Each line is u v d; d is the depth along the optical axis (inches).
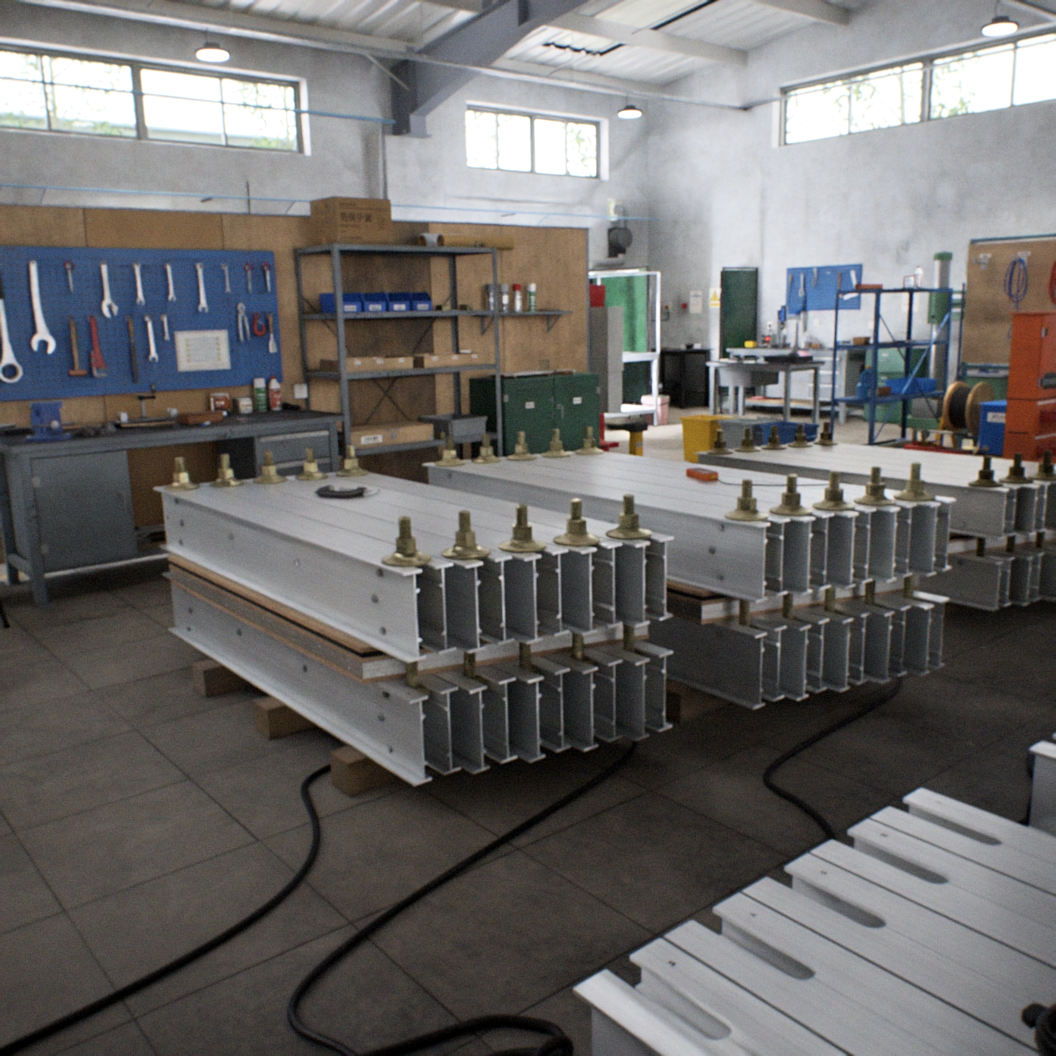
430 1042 77.09
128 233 222.89
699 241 554.96
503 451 279.05
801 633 130.77
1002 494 165.38
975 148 431.27
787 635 132.58
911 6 443.55
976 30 423.61
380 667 113.75
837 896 58.19
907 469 186.77
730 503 138.04
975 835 66.13
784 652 133.39
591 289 386.70
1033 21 405.86
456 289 277.92
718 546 130.90
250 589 137.29
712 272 551.20
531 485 157.19
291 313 249.82
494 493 167.18
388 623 111.67
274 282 244.94
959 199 439.90
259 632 140.33
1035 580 173.49
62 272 214.88
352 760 116.83
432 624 111.38
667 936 54.41
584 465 174.47
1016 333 238.20
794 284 510.77
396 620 110.19
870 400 340.70
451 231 275.56
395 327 268.99
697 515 131.23
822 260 497.10
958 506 171.60
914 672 139.55
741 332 525.54
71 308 217.06
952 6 429.81
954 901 56.98
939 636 141.09
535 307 291.99
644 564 116.55
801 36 487.57
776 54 499.77
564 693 120.90
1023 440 240.69
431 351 277.26
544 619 116.96
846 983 50.33
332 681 124.77
